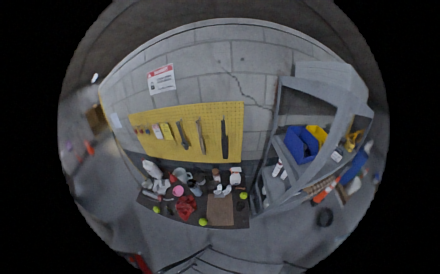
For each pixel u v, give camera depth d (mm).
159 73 475
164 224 804
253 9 836
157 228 685
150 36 1828
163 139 681
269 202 558
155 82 505
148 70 457
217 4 811
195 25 319
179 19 1281
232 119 612
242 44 392
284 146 537
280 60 414
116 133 806
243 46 398
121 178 1357
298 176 334
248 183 1101
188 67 470
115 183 1131
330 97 154
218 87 533
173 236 645
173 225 835
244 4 730
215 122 628
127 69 420
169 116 617
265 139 712
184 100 578
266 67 451
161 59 428
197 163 901
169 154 833
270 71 460
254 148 764
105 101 544
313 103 522
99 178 899
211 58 444
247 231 799
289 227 649
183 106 577
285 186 631
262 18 1080
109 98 532
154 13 656
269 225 809
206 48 412
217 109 581
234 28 339
